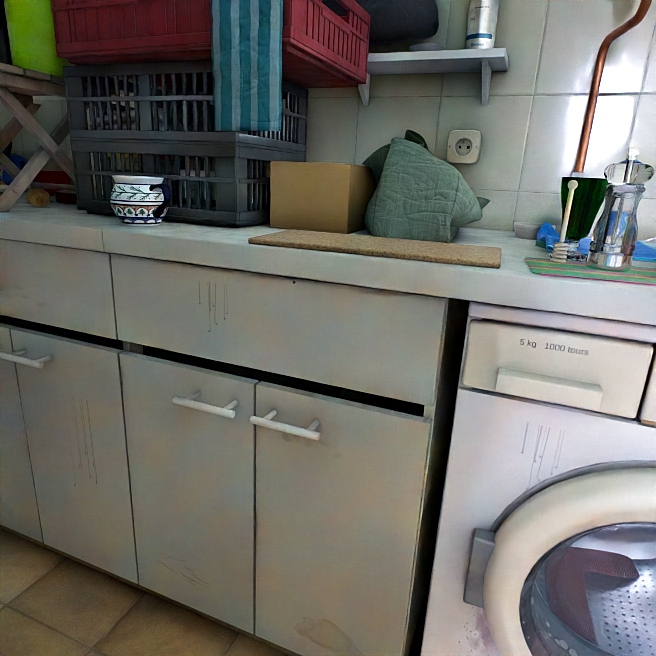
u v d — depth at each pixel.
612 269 0.621
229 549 0.915
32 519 1.144
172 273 0.795
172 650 1.021
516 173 1.095
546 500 0.637
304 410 0.766
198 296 0.787
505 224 1.131
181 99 0.869
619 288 0.545
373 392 0.711
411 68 1.072
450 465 0.709
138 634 1.052
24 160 1.579
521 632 0.690
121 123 0.938
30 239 0.884
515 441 0.662
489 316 0.630
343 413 0.740
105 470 0.994
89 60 0.897
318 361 0.733
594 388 0.587
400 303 0.660
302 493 0.812
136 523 1.000
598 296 0.555
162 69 0.867
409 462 0.719
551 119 1.042
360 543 0.793
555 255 0.678
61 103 1.533
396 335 0.674
